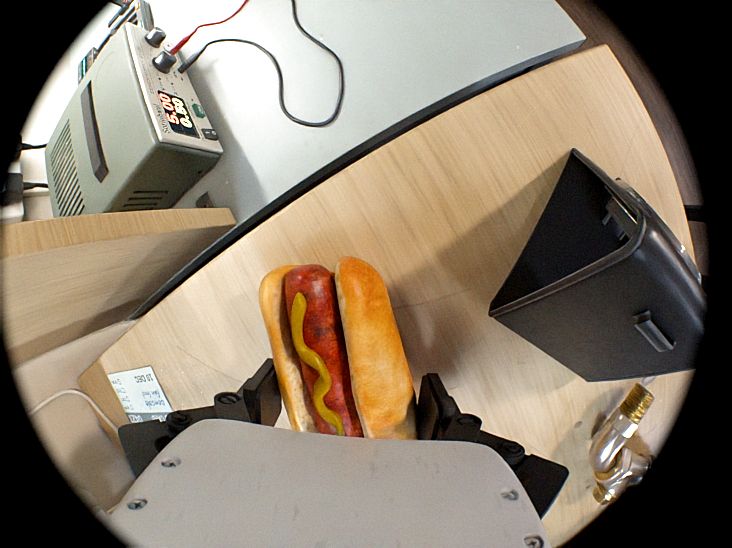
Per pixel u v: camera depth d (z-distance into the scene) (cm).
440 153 14.7
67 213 24.5
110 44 20.3
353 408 13.4
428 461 7.3
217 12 27.5
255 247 17.5
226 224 28.9
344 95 26.6
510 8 21.2
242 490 5.4
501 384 15.7
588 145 12.7
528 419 15.6
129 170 21.2
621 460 11.8
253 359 18.8
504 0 21.1
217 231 28.8
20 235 9.0
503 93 13.4
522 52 22.1
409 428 13.3
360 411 12.5
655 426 13.3
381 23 24.5
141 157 20.7
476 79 23.8
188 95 26.9
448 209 15.0
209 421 8.3
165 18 29.1
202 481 5.4
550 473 7.7
